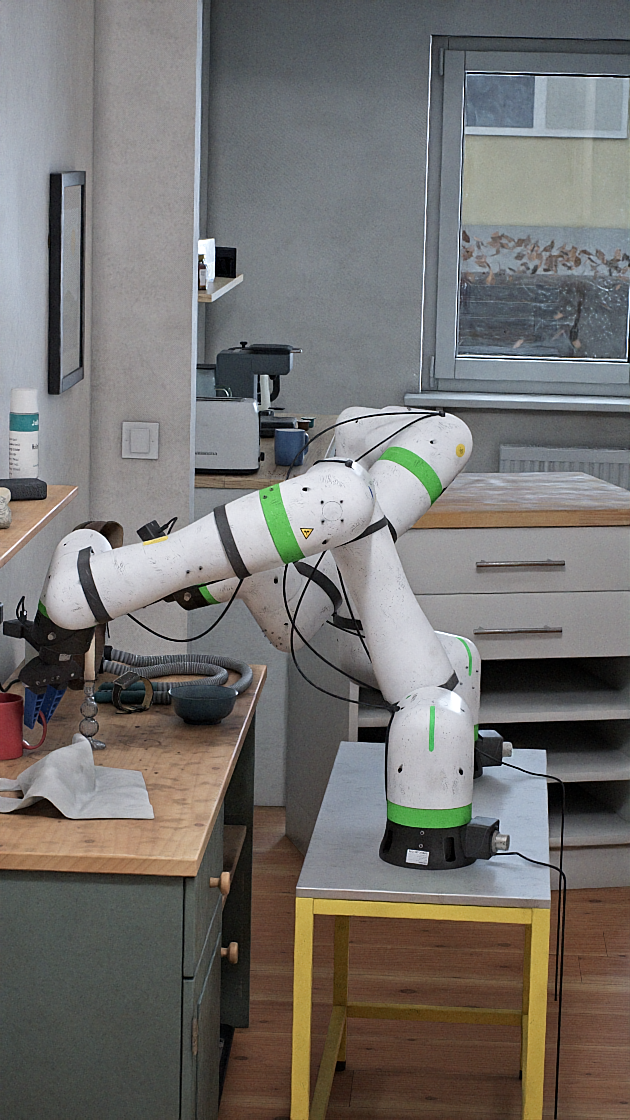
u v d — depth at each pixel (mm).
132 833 3921
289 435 7078
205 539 4080
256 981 5556
